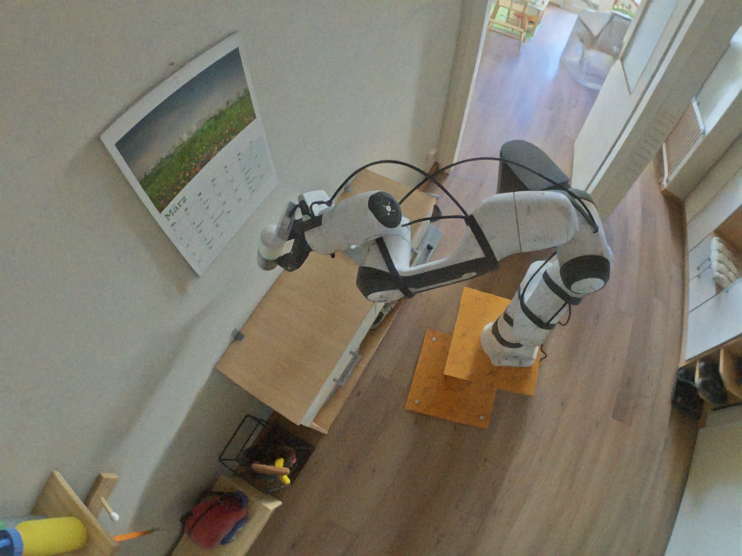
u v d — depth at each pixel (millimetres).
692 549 1027
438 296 2016
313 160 968
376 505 1500
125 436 666
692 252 2026
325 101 864
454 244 2175
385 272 645
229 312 928
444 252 2148
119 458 660
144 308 611
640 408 1654
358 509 1490
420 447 1638
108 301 513
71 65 271
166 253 614
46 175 314
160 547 1013
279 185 877
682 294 2008
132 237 515
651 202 2421
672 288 2032
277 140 774
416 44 1166
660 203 2425
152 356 685
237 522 1079
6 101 218
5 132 234
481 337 1208
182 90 455
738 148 1580
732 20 668
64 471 482
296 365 974
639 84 1345
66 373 455
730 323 1344
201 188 615
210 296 815
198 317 802
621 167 1603
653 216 2347
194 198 610
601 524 1354
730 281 1519
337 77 849
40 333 383
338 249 684
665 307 1963
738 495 954
